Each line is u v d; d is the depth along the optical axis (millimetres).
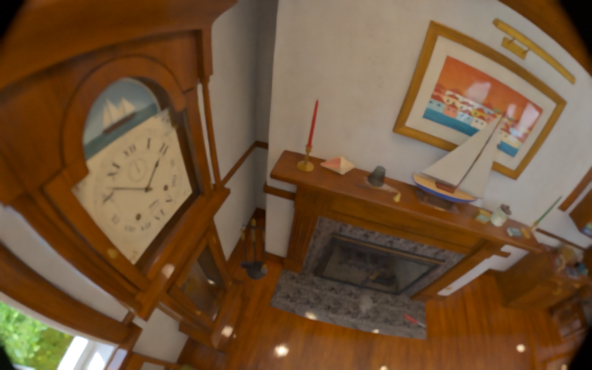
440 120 760
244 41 1039
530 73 450
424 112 766
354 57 734
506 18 397
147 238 484
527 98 526
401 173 1021
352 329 1599
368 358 1406
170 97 381
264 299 1745
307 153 977
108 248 309
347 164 973
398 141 915
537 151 614
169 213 562
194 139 515
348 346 1486
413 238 1278
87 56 180
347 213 1286
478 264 1227
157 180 481
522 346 1242
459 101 677
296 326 1594
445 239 1186
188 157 589
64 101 173
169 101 392
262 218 2428
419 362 1348
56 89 155
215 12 350
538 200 784
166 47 316
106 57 210
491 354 1278
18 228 244
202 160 583
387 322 1644
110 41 192
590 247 1061
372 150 990
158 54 306
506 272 1819
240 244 2053
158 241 534
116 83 283
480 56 530
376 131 920
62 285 373
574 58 301
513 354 1207
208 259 1074
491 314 1622
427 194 922
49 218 196
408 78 719
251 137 1638
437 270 1449
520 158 694
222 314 1172
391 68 716
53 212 203
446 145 810
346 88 831
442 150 864
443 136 800
